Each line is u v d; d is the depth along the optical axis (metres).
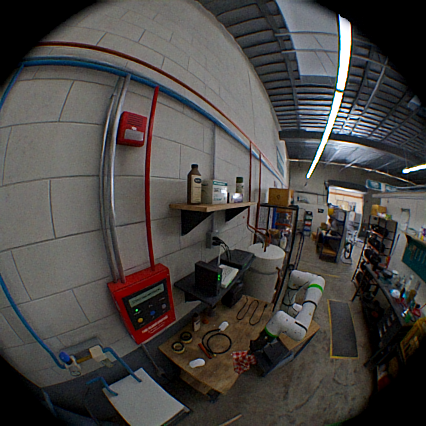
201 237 0.961
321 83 1.302
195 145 0.774
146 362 0.615
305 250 4.591
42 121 0.145
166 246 0.717
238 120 1.198
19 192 0.148
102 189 0.394
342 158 5.091
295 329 0.486
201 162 0.845
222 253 1.257
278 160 3.517
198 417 0.397
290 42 0.611
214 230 1.061
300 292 2.358
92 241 0.405
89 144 0.330
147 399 0.288
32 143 0.146
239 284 1.218
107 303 0.452
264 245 1.458
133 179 0.514
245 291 1.583
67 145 0.263
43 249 0.242
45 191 0.236
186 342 0.769
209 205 0.638
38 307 0.183
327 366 0.634
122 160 0.455
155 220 0.640
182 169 0.727
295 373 0.760
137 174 0.524
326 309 1.669
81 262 0.368
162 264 0.672
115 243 0.443
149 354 0.617
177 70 0.502
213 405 0.554
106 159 0.401
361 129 1.979
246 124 1.377
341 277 2.481
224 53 0.798
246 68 1.303
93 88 0.242
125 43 0.196
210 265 0.704
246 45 1.009
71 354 0.212
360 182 5.352
